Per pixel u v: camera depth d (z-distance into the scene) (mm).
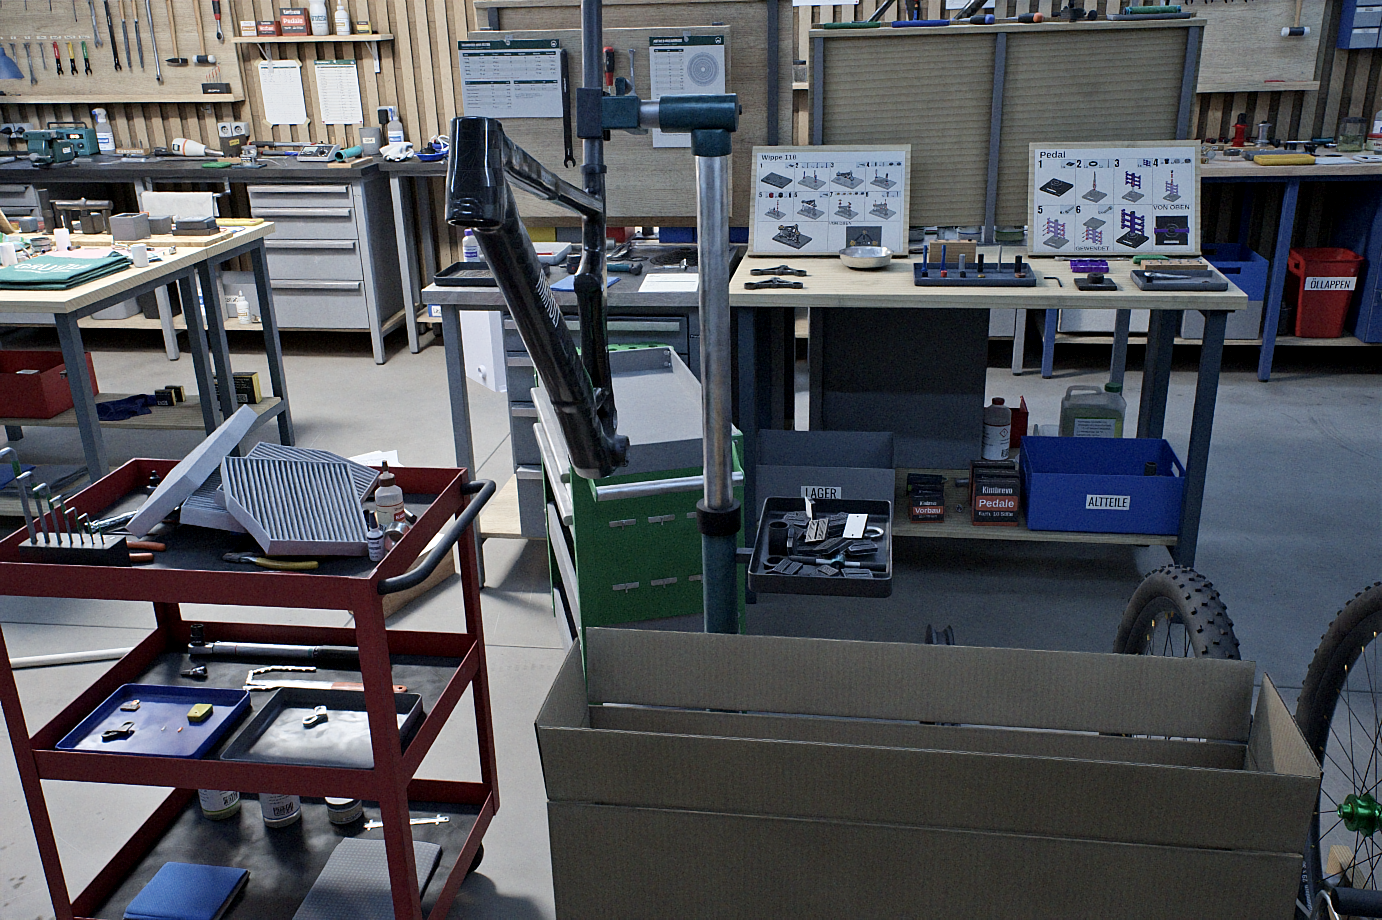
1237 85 5289
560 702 1405
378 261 5836
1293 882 1243
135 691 2184
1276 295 5069
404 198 6076
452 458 4607
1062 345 5824
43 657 3225
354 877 2196
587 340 1885
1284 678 3011
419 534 1941
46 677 3176
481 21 3575
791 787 1286
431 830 2331
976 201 3564
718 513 2025
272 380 4662
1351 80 5352
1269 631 3228
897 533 3367
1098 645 3180
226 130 6117
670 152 3524
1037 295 2982
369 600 1758
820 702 1477
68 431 5020
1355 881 2148
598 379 1910
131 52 6044
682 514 2490
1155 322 3602
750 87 3530
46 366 4732
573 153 3566
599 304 1862
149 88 6095
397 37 5883
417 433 4885
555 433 2677
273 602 1787
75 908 2113
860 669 1459
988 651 1430
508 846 2489
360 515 1965
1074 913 1296
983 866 1291
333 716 2102
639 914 1380
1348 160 4894
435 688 2183
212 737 2027
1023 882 1290
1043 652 1421
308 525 1901
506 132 3573
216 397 4210
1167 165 3359
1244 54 5326
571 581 2705
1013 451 4039
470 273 3354
